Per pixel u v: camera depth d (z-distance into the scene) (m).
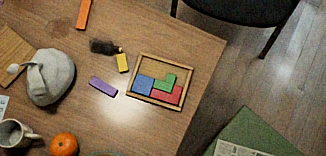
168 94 1.086
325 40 1.941
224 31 1.945
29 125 1.077
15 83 1.109
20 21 1.159
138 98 1.089
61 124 1.080
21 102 1.094
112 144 1.067
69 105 1.094
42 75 0.995
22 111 1.087
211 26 1.951
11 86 1.106
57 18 1.164
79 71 1.121
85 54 1.135
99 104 1.096
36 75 0.941
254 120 1.384
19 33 1.149
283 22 1.610
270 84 1.876
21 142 0.991
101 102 1.098
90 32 1.154
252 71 1.892
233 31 1.946
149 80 1.096
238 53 1.915
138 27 1.160
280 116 1.835
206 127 1.815
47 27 1.156
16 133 1.065
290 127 1.822
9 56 1.115
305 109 1.846
